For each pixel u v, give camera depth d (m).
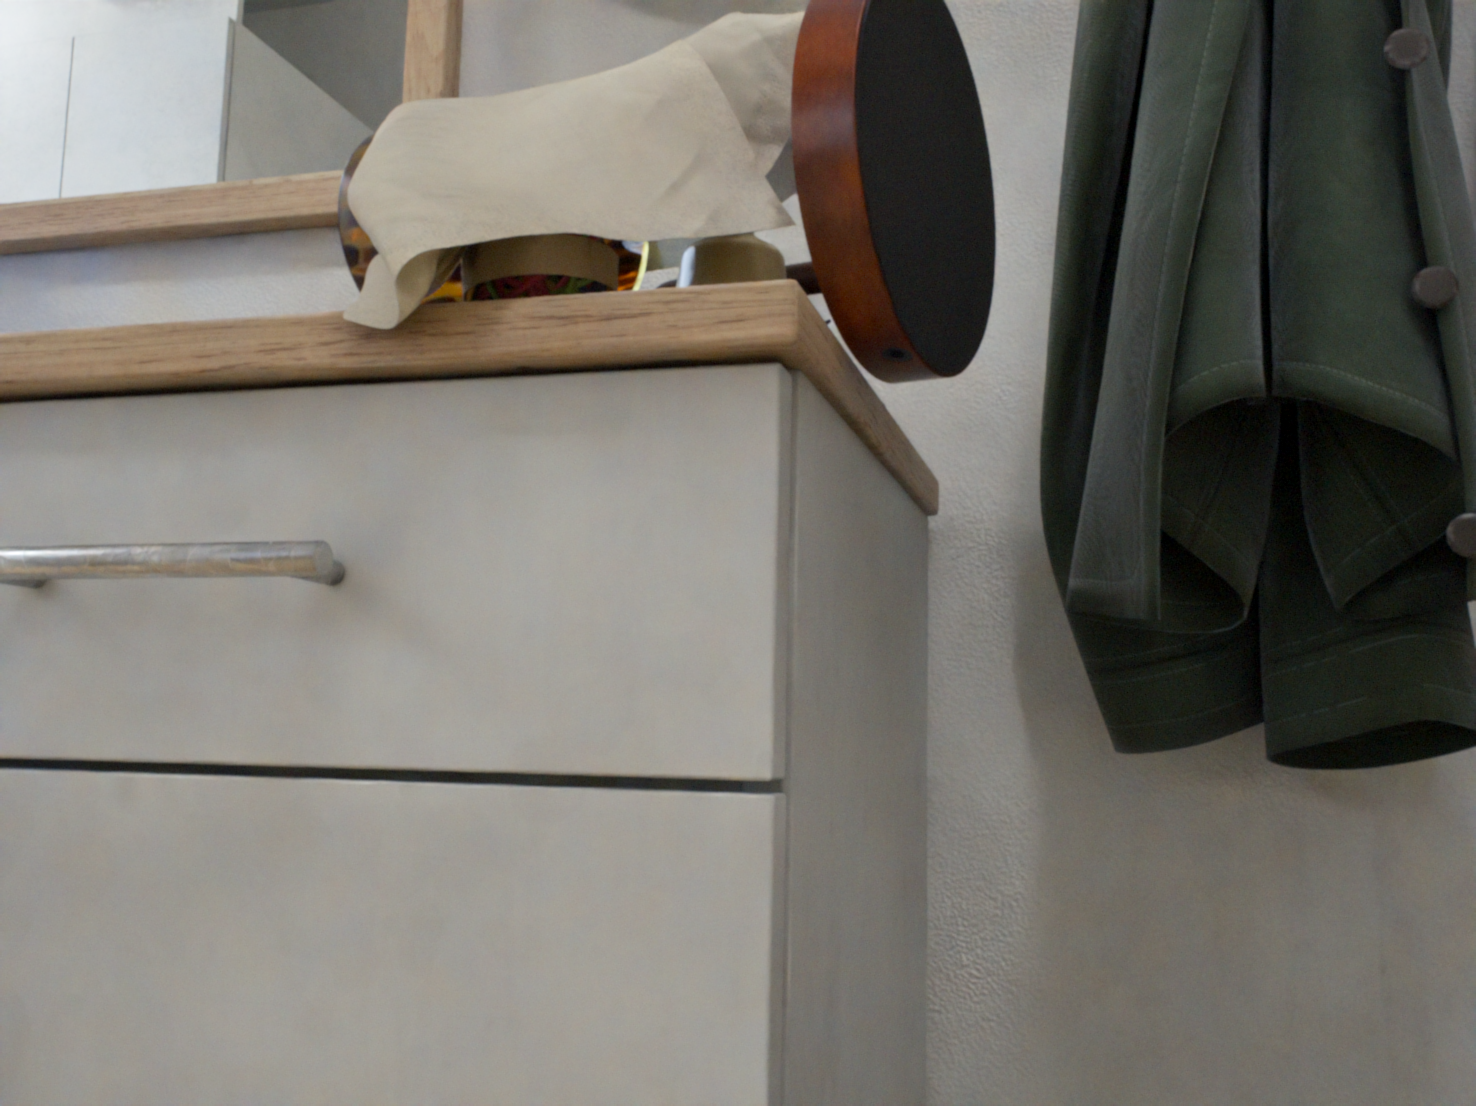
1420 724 0.665
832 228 0.492
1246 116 0.619
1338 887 0.718
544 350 0.469
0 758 0.547
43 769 0.522
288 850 0.483
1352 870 0.717
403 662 0.481
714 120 0.546
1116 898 0.747
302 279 0.941
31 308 1.000
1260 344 0.601
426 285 0.481
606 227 0.492
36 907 0.508
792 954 0.454
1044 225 0.807
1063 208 0.681
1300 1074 0.711
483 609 0.475
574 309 0.468
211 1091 0.479
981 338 0.595
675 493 0.462
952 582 0.793
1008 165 0.818
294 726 0.489
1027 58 0.823
